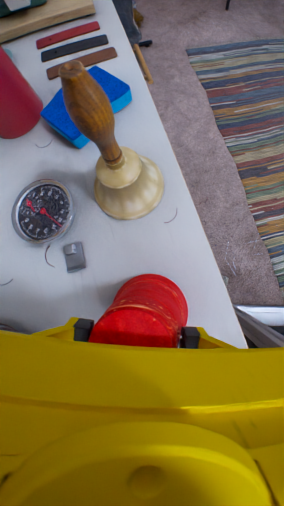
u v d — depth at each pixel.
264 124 1.145
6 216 0.236
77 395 0.055
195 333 0.129
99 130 0.127
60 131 0.241
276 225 1.008
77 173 0.251
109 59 0.297
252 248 0.982
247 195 1.041
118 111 0.274
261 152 1.101
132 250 0.231
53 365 0.066
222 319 0.216
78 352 0.077
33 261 0.225
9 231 0.232
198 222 0.240
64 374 0.063
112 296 0.219
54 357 0.070
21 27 0.294
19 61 0.297
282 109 1.177
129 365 0.074
